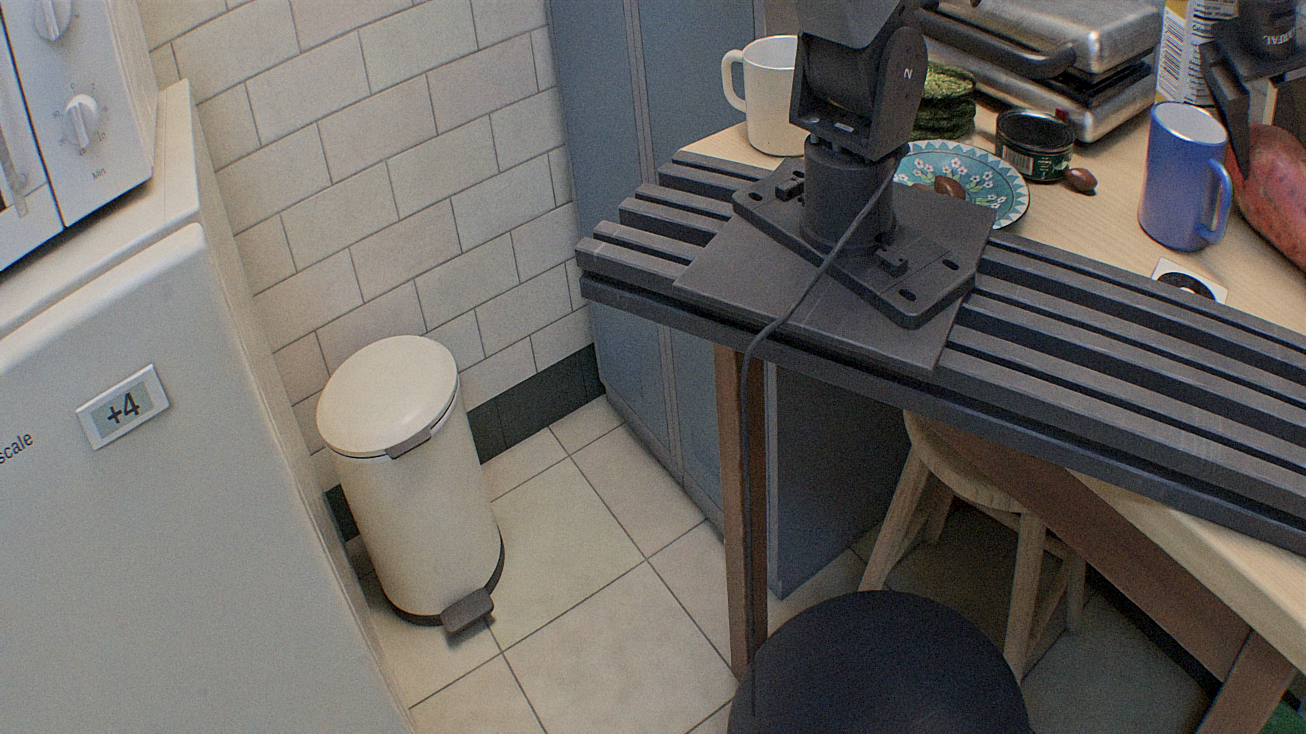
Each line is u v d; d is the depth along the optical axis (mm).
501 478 1636
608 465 1630
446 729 1230
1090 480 480
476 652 1337
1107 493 469
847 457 1284
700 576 1408
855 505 1360
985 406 484
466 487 1316
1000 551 1348
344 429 1187
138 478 649
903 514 1030
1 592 585
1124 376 467
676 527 1495
